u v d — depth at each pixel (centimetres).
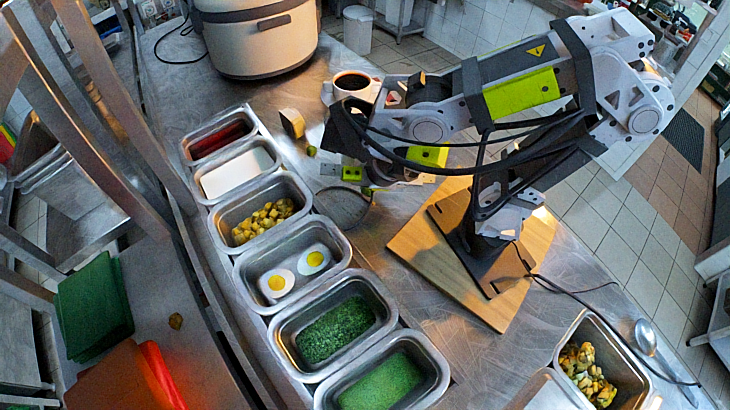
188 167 51.9
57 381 93.5
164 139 68.5
